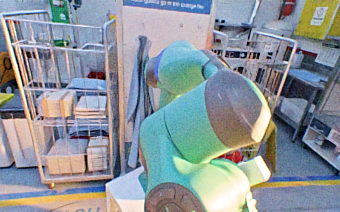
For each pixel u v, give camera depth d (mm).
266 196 2059
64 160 1808
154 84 627
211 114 222
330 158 2559
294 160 2636
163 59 463
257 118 218
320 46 3309
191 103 241
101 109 1645
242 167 359
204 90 237
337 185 2317
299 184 2260
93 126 2117
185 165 233
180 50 448
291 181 2289
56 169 1820
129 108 1669
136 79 1553
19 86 1406
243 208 282
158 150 238
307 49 3550
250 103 215
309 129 2810
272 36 1884
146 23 1518
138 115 1685
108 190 1009
